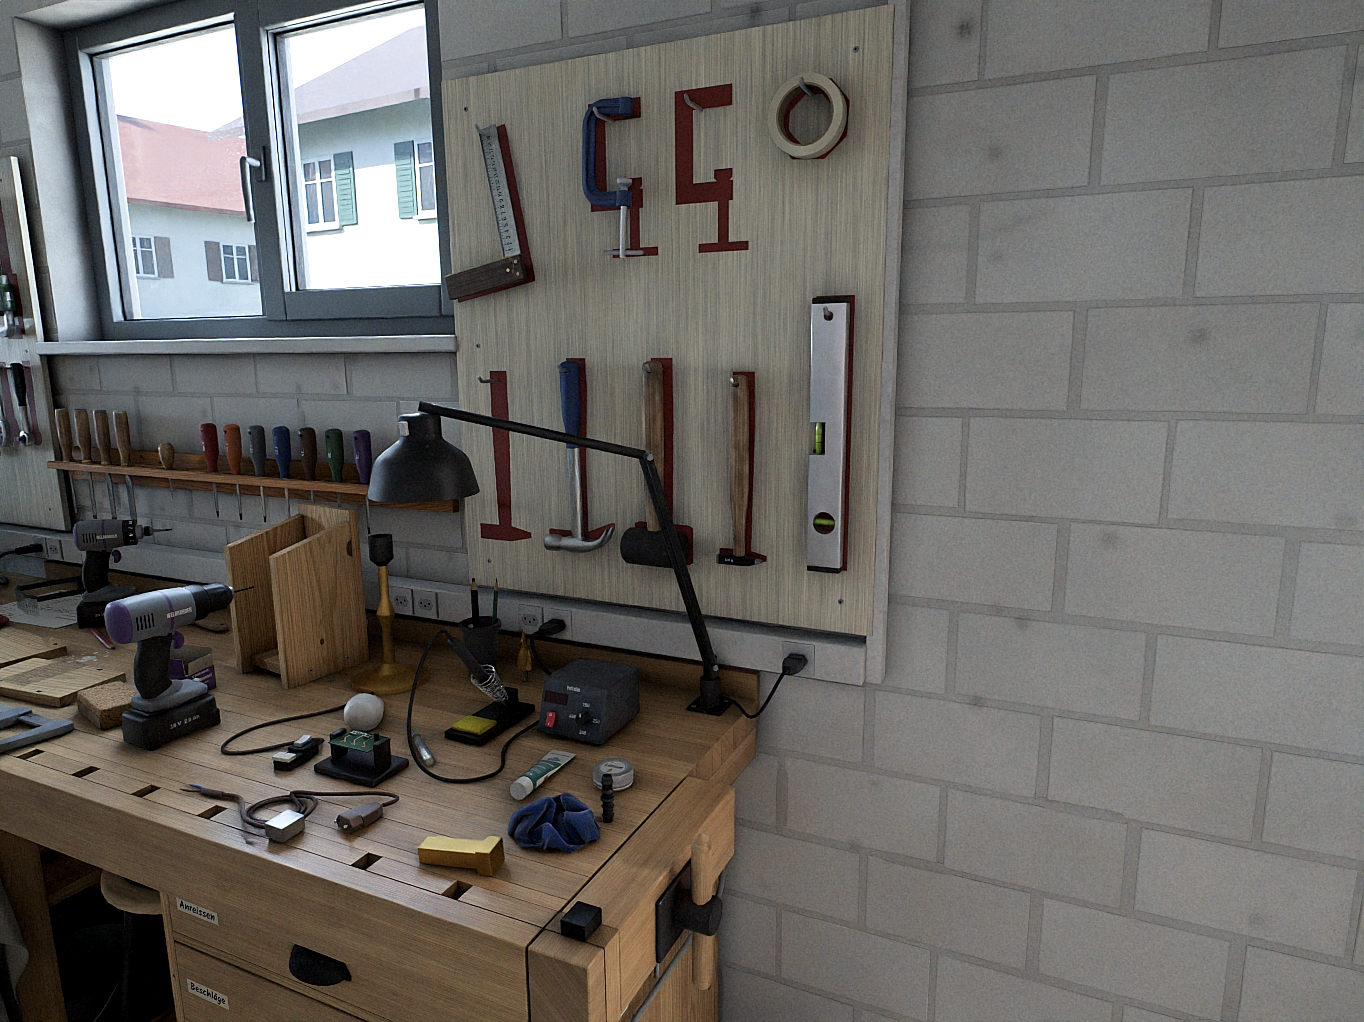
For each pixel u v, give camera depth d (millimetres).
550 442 1502
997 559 1252
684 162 1311
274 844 1030
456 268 1522
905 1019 1446
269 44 1789
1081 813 1264
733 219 1294
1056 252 1151
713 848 1100
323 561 1532
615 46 1361
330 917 969
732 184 1285
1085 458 1179
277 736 1318
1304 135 1019
